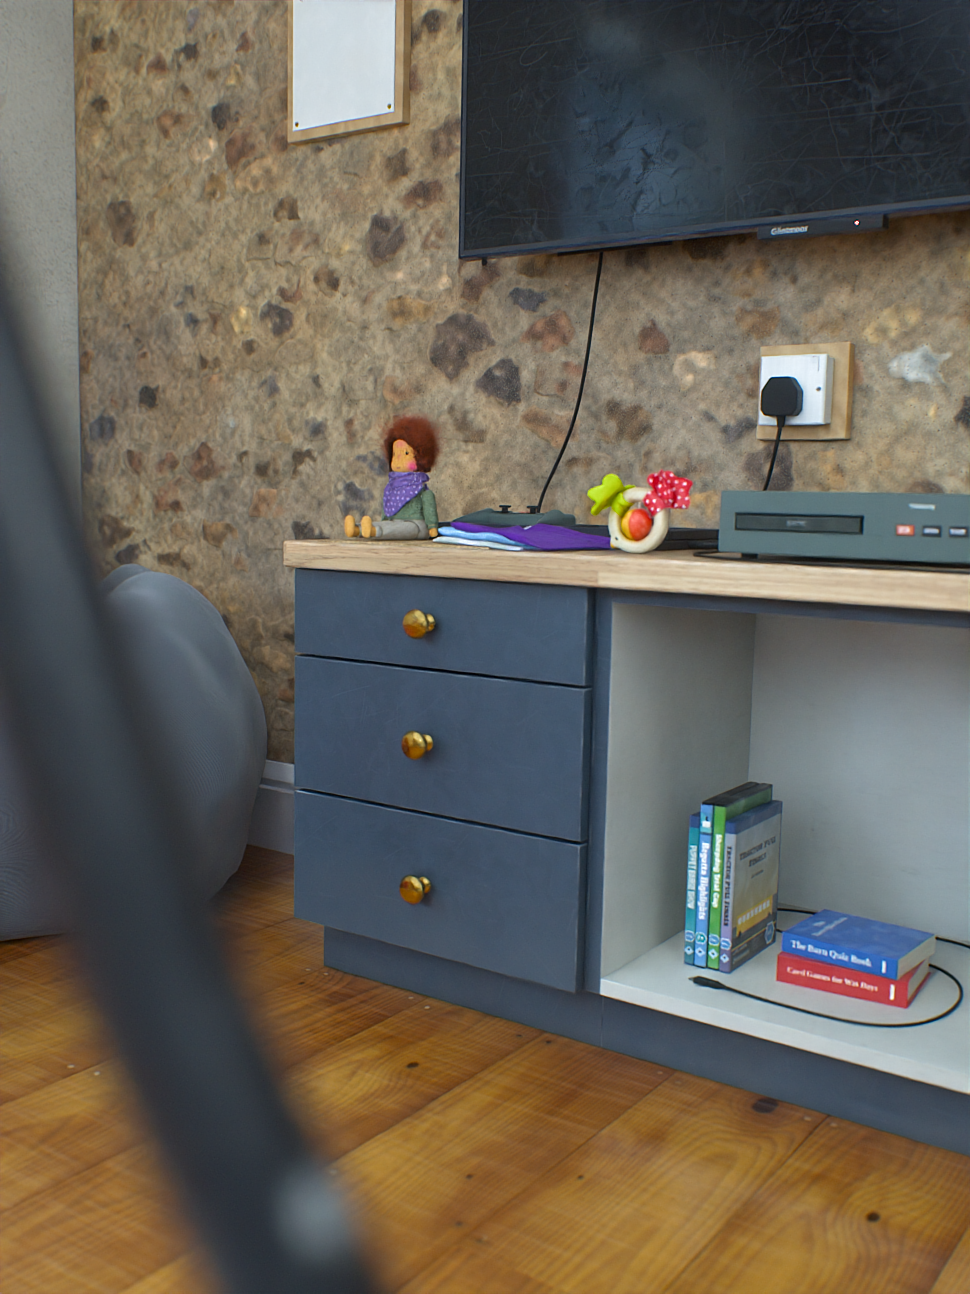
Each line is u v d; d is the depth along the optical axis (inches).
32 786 6.26
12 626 6.30
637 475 71.92
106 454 97.05
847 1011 52.64
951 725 61.01
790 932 55.95
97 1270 40.60
